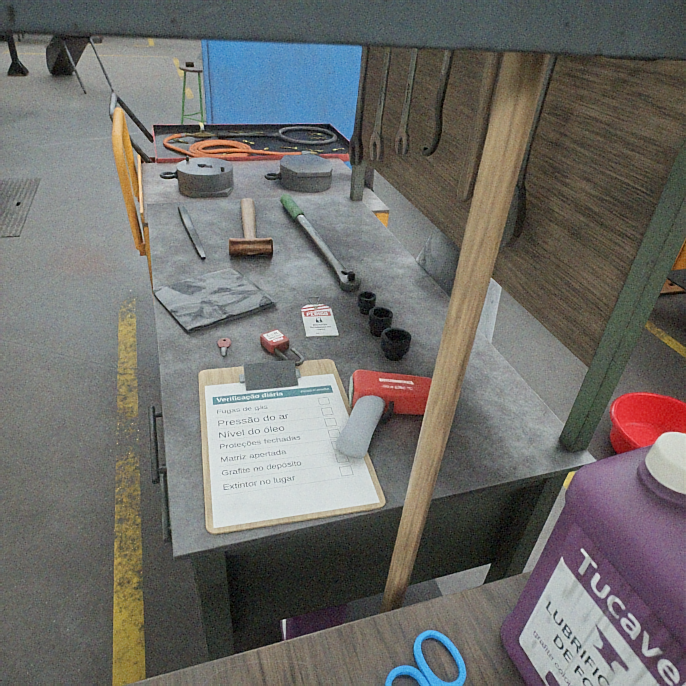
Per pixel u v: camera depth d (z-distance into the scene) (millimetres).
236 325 1017
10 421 1946
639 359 2556
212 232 1341
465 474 757
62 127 4980
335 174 1998
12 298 2599
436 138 998
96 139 4750
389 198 4062
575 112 723
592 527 394
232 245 1216
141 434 1941
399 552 596
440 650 539
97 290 2712
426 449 497
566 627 444
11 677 1275
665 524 371
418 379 844
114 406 2047
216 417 809
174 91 6527
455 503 789
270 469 735
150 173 1870
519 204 790
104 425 1964
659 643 357
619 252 682
